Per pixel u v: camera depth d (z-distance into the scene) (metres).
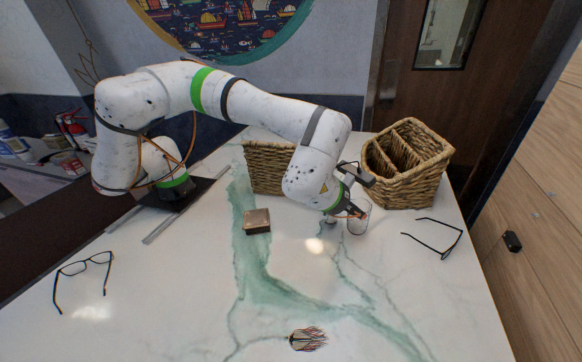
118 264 0.727
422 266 0.661
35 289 0.669
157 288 0.650
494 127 1.614
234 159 1.281
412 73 1.584
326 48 1.548
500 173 1.627
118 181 0.683
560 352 0.446
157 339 0.541
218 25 1.701
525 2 1.225
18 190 1.819
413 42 1.483
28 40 1.985
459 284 0.611
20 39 2.011
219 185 1.071
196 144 2.514
